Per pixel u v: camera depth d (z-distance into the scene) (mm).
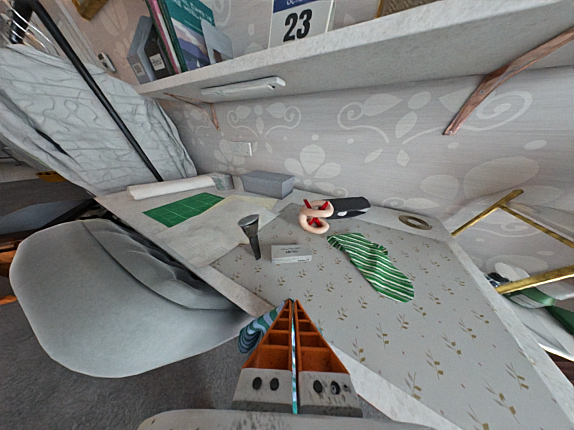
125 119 613
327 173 565
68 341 138
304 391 62
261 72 300
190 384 490
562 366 447
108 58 760
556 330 337
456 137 344
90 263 198
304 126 497
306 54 234
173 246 309
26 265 190
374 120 397
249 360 74
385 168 457
